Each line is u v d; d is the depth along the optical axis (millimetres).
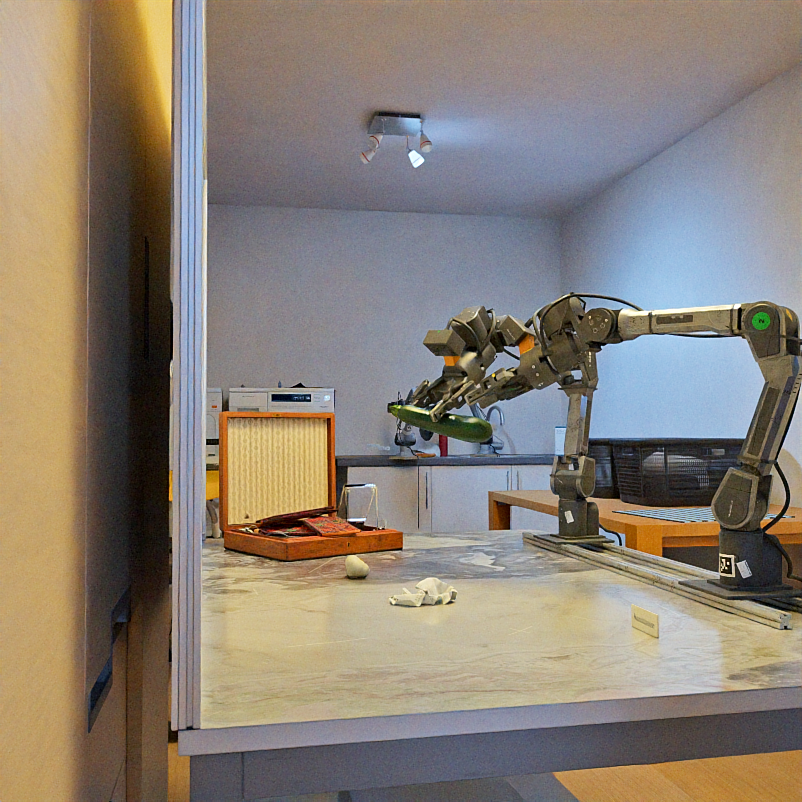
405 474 5234
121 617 1106
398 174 5027
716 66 3548
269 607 1344
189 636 801
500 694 897
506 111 4040
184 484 800
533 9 3062
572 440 1999
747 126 3866
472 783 1650
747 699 911
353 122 4178
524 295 6028
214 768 807
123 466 1044
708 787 2637
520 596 1427
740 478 1328
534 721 862
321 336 5764
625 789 2624
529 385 1639
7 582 509
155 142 1456
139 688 1272
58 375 656
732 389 3977
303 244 5761
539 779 2105
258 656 1052
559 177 5097
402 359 5858
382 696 892
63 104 672
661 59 3479
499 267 6001
